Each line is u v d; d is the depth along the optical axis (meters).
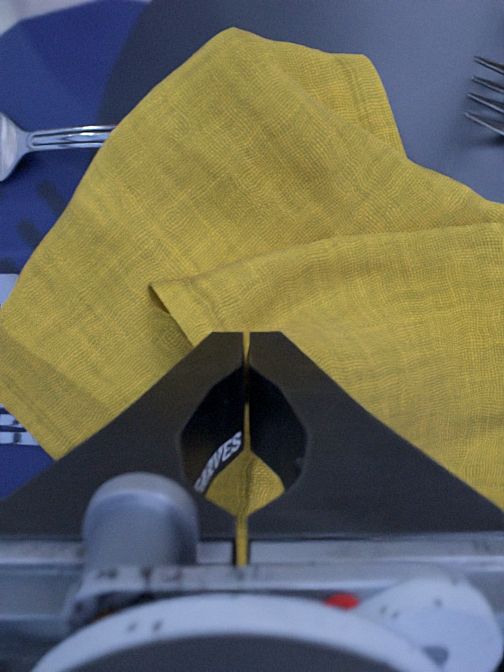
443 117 0.205
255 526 0.089
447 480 0.098
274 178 0.191
